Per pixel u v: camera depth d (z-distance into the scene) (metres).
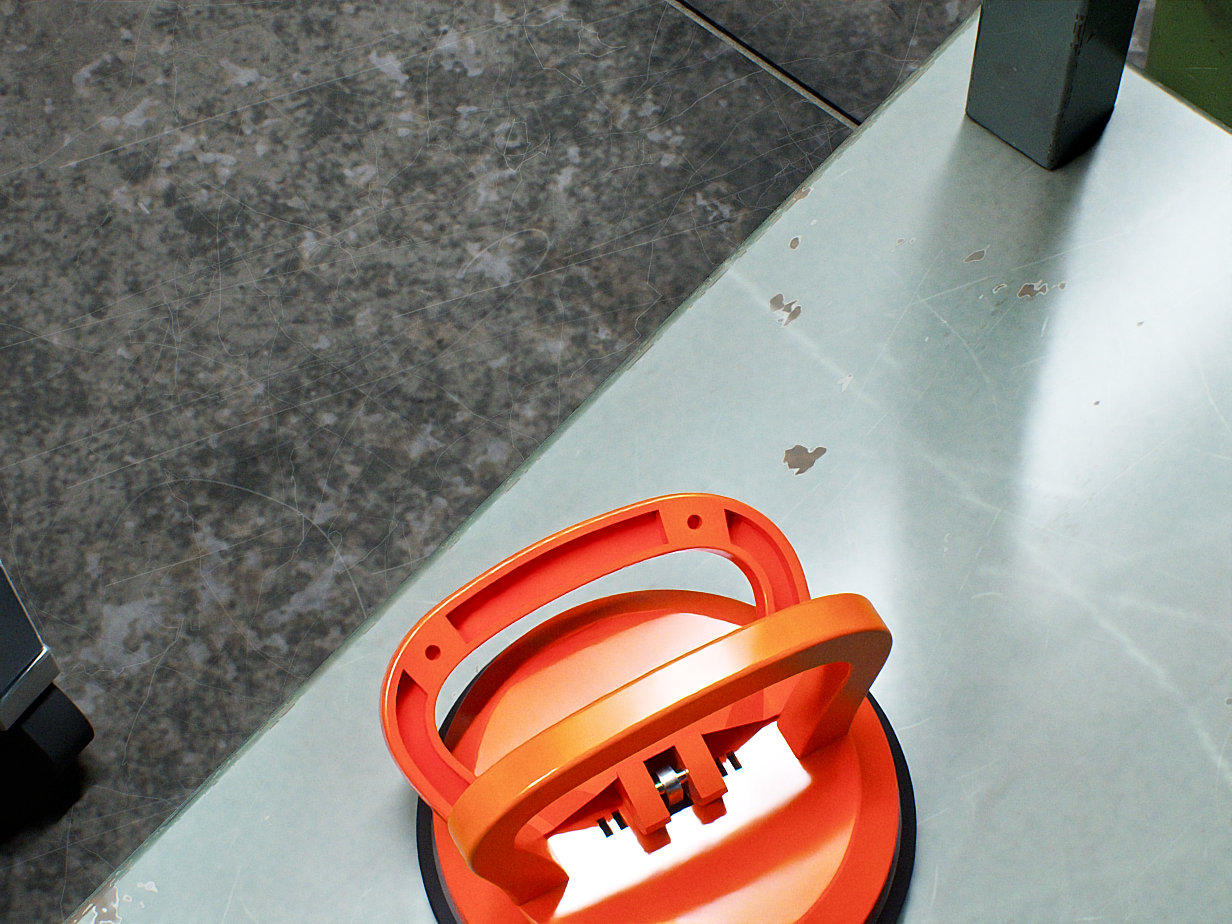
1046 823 0.676
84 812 1.236
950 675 0.694
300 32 1.421
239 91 1.406
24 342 1.345
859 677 0.627
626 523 0.663
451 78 1.406
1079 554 0.707
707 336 0.739
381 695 0.647
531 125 1.392
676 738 0.641
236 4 1.430
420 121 1.395
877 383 0.731
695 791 0.644
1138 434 0.722
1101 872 0.670
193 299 1.352
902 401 0.728
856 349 0.736
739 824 0.647
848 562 0.708
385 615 0.706
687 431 0.726
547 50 1.412
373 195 1.376
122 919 0.672
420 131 1.392
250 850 0.679
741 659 0.590
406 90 1.403
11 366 1.339
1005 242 0.749
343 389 1.328
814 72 1.401
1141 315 0.738
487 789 0.588
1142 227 0.750
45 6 1.433
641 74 1.403
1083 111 0.745
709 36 1.412
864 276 0.746
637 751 0.594
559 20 1.420
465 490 1.302
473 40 1.416
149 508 1.302
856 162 0.762
